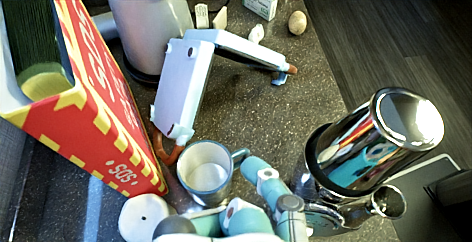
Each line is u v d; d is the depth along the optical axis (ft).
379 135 0.688
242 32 2.096
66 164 1.586
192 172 1.535
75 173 1.559
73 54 0.673
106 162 0.918
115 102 0.990
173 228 0.362
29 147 1.435
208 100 1.794
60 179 1.543
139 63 1.703
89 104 0.658
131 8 1.364
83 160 0.844
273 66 1.485
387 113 0.708
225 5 2.096
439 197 3.491
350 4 6.668
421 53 5.875
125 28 1.495
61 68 0.660
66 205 1.472
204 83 1.286
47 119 0.634
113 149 0.871
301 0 2.270
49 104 0.600
